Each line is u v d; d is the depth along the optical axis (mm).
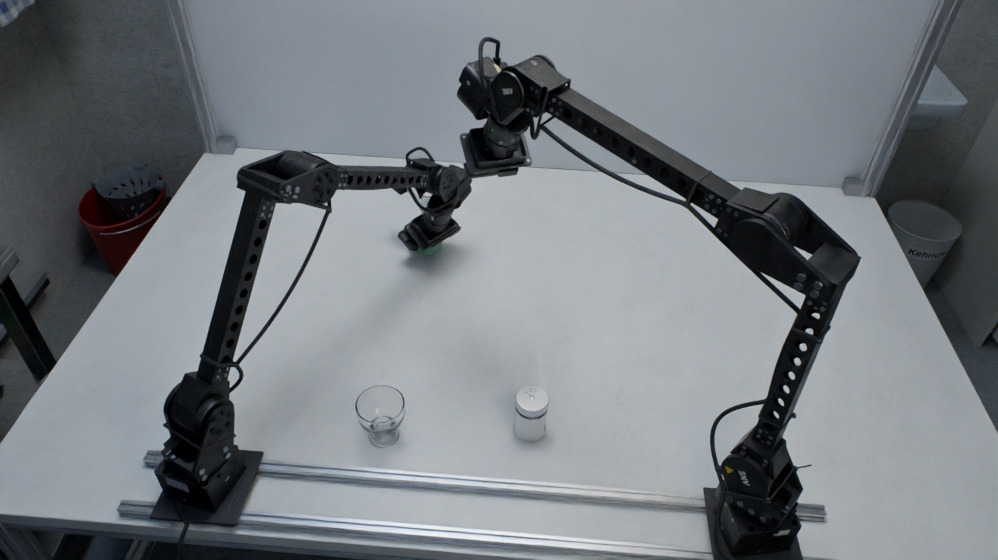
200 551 1976
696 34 1732
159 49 2575
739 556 1149
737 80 1800
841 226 1847
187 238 1734
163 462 1170
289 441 1318
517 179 1959
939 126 2664
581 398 1411
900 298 1653
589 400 1408
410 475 1252
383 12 1753
